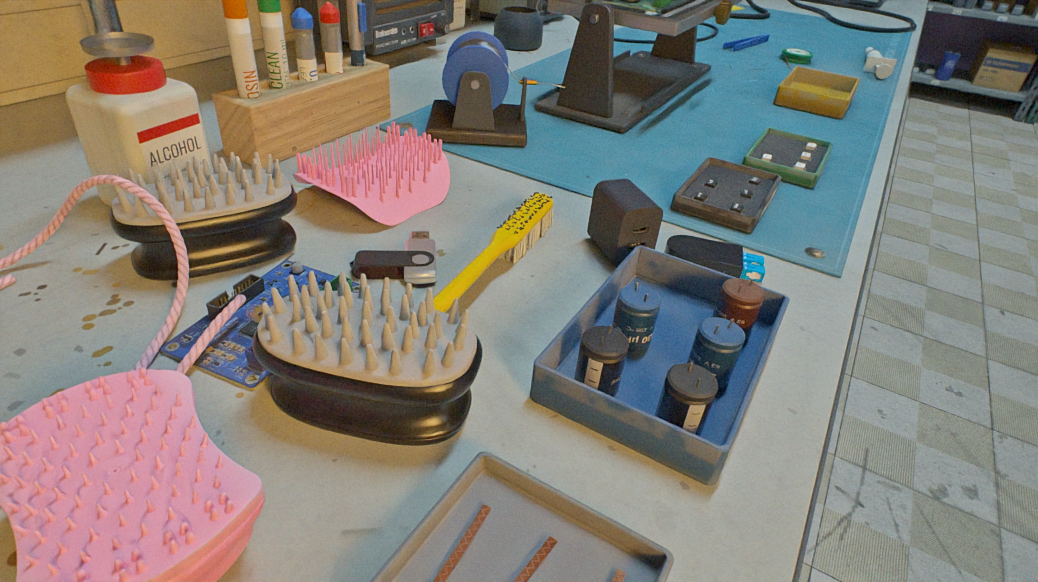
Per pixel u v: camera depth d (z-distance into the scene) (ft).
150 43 1.212
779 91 2.283
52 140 1.636
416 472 0.849
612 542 0.769
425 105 2.065
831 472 4.254
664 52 2.658
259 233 1.213
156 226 1.083
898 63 2.999
